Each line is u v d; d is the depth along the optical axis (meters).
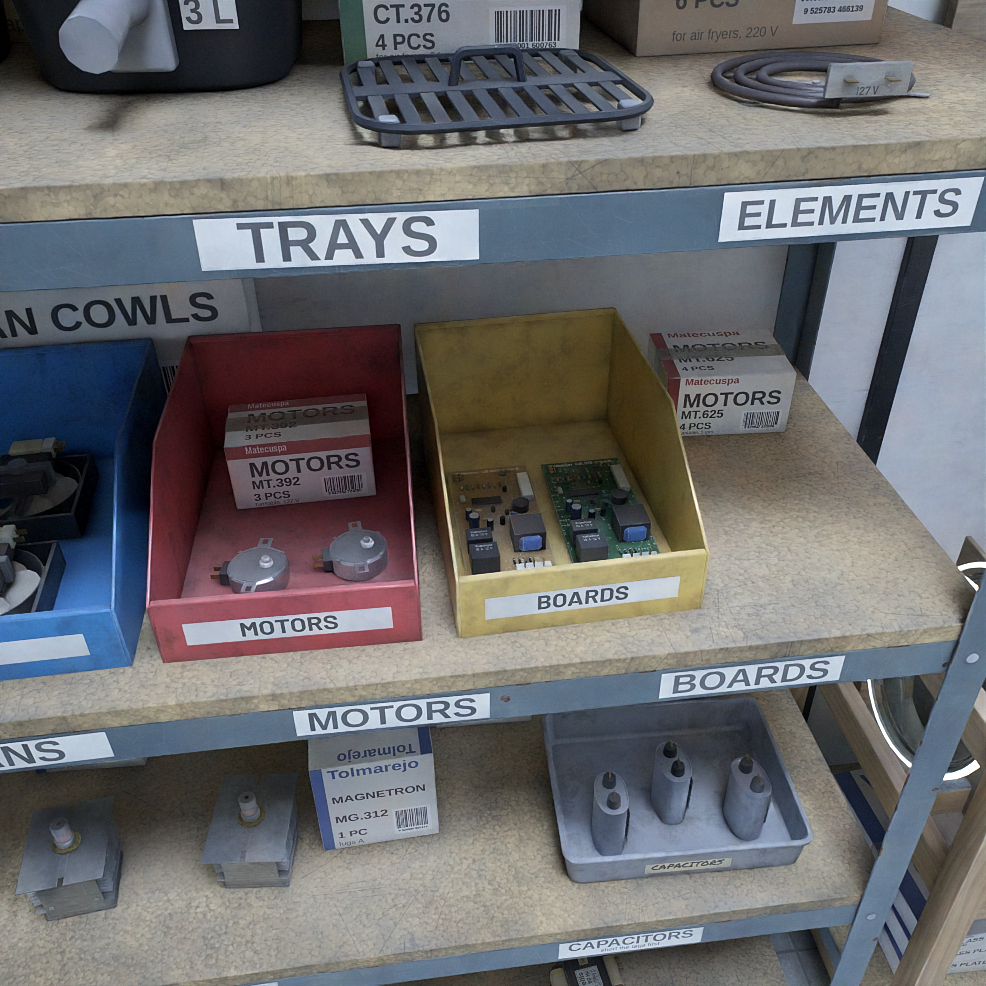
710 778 1.093
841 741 1.589
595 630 0.757
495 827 1.049
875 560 0.822
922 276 1.085
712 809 1.060
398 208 0.508
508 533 0.845
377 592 0.715
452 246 0.523
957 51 0.697
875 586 0.795
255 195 0.494
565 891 0.987
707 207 0.529
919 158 0.528
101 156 0.518
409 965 0.952
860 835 1.036
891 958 1.299
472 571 0.794
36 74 0.675
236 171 0.495
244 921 0.965
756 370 0.954
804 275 1.043
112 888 0.960
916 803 0.891
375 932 0.954
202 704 0.704
